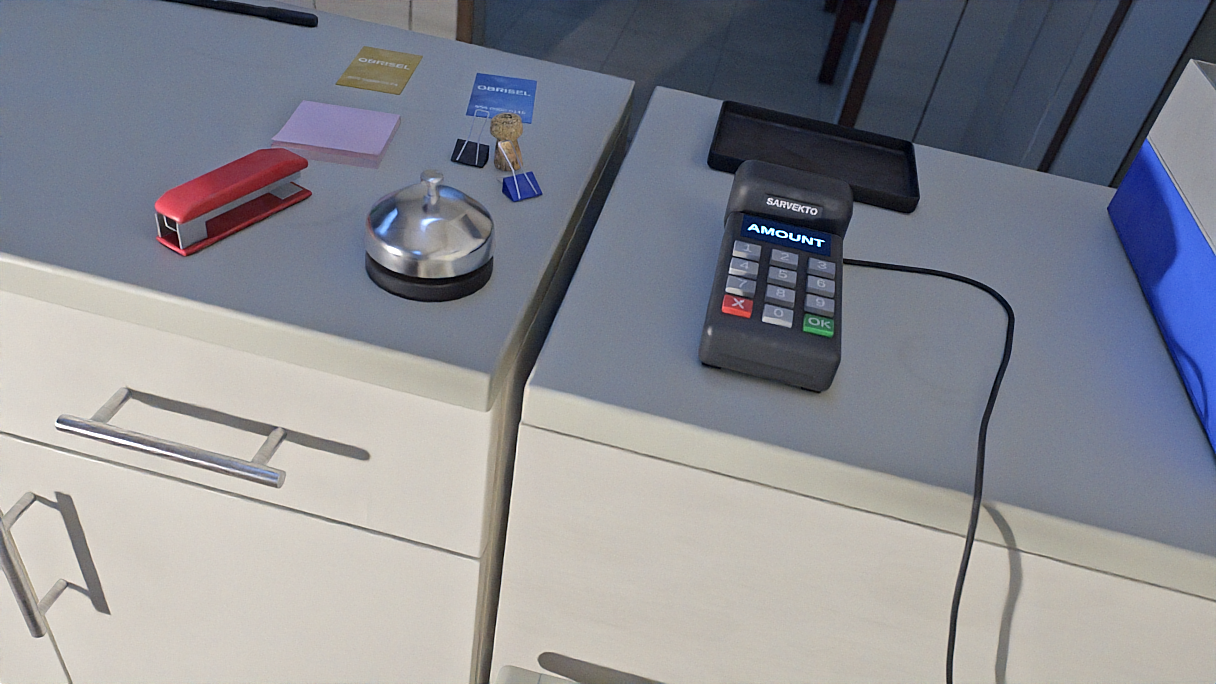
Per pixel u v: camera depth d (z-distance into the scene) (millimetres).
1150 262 686
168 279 544
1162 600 513
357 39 844
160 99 707
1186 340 612
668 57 3521
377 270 560
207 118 695
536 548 600
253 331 534
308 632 759
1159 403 588
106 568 764
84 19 796
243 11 846
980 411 556
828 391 550
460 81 806
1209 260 607
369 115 719
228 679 836
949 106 2574
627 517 564
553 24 3615
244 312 531
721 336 529
